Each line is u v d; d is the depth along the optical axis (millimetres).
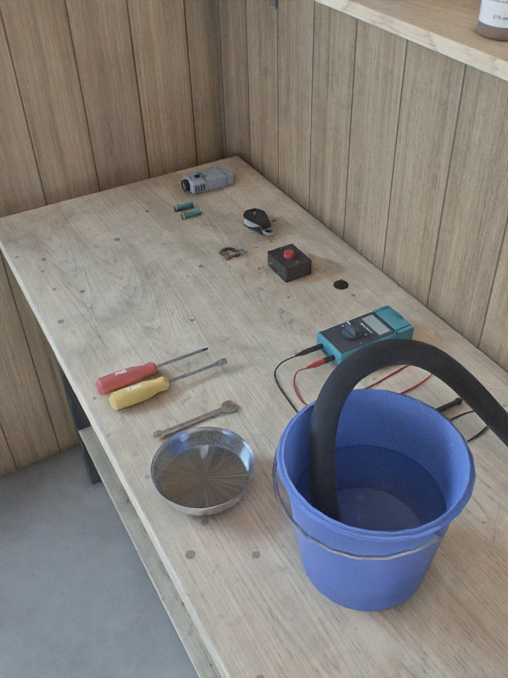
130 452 1085
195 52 1756
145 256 1506
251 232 1572
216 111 1875
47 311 1365
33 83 1607
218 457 1057
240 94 1749
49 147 1707
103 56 1650
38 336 1991
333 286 1407
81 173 1784
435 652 835
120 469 1060
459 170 1150
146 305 1373
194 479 1027
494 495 1007
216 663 854
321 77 1412
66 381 1895
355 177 1422
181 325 1322
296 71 1487
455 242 1218
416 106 1191
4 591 1901
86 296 1400
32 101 1628
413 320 1318
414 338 1278
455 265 1238
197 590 904
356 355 869
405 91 1203
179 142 1872
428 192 1237
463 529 965
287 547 949
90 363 1246
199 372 1221
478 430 1103
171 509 1001
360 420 918
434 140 1180
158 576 1650
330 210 1551
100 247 1538
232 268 1464
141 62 1703
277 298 1380
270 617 873
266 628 863
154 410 1153
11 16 1509
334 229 1562
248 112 1743
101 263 1490
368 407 906
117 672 1726
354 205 1459
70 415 2212
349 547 766
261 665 828
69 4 1552
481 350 1251
